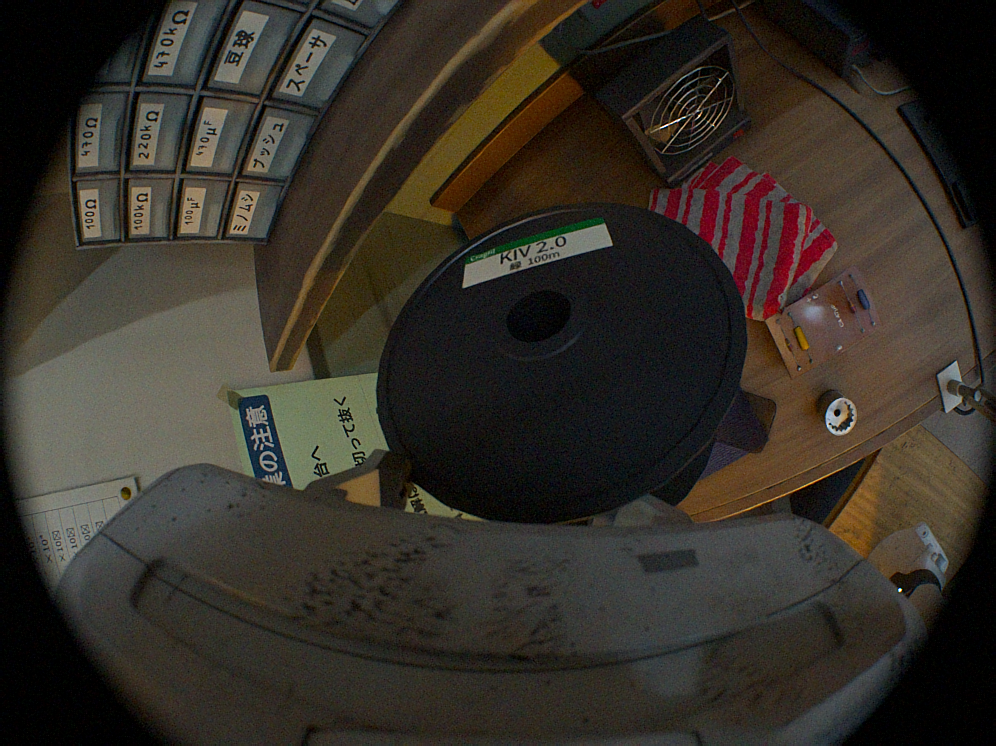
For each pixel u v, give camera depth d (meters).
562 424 0.118
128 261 0.202
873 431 0.238
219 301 0.279
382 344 0.416
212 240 0.201
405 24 0.111
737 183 0.298
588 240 0.161
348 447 0.324
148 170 0.115
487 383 0.140
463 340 0.158
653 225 0.150
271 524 0.061
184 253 0.259
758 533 0.071
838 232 0.243
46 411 0.105
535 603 0.054
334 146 0.155
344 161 0.147
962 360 0.140
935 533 0.204
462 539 0.070
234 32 0.078
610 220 0.164
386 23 0.121
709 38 0.166
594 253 0.155
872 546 0.300
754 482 0.343
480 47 0.091
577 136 0.432
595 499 0.098
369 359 0.393
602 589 0.057
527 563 0.064
